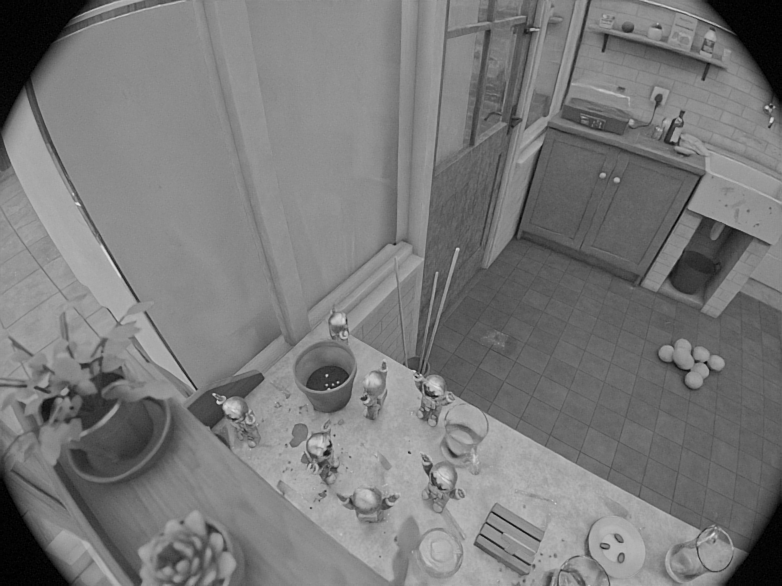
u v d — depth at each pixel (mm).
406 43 971
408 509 678
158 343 930
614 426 1748
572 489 703
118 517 357
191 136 696
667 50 1932
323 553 349
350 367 807
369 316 1239
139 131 606
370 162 1203
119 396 341
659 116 2178
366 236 1389
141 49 544
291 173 964
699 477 1551
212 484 391
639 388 1899
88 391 316
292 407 820
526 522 632
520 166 2053
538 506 682
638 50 2028
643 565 598
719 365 1916
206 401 731
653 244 2209
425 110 1065
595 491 699
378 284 1316
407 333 1728
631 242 2294
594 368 1989
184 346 899
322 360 834
